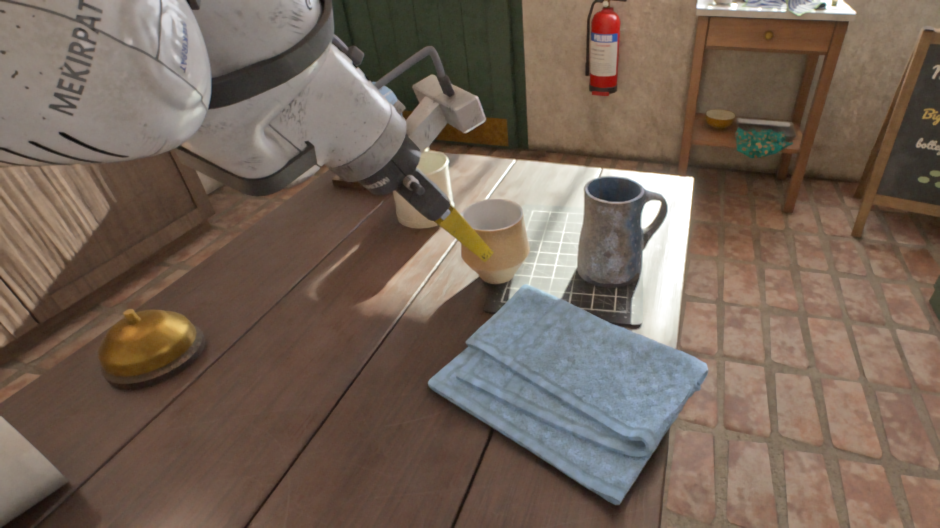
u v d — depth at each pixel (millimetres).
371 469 422
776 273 2147
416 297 600
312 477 417
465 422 459
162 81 176
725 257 2247
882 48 2421
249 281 626
